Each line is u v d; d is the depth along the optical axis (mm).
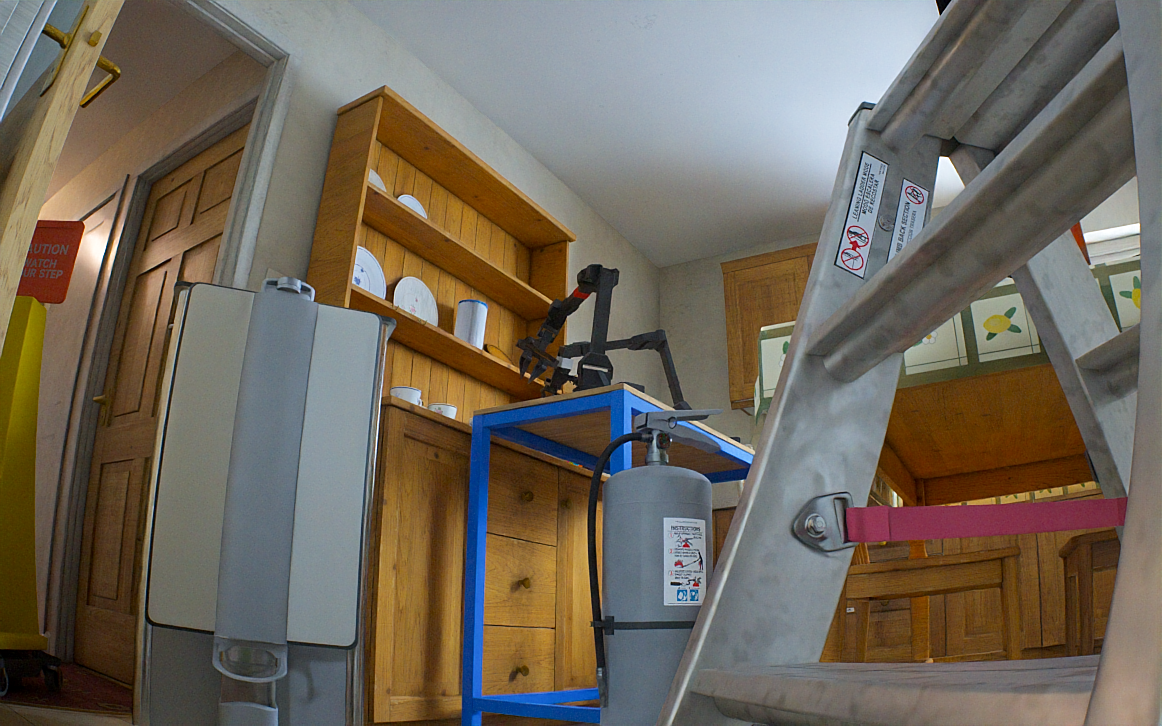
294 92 2373
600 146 3577
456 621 2007
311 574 1171
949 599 2804
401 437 1955
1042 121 306
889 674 312
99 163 3432
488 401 2994
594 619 1308
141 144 3132
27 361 1716
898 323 478
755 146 3532
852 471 551
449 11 2734
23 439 1673
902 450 1754
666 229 4302
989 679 225
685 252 4551
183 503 1115
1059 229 395
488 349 2992
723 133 3449
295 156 2350
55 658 1625
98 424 2646
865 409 570
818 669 406
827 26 2742
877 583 1637
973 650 2682
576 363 3697
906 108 621
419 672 1841
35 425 1749
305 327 1279
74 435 2593
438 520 2021
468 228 3061
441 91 3097
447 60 3002
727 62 2988
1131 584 153
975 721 196
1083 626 1333
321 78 2492
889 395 577
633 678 1255
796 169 3694
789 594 513
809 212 4071
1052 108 299
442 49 2938
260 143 2234
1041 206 335
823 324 554
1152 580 145
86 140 3336
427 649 1884
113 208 3036
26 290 1798
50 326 3171
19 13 587
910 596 1914
